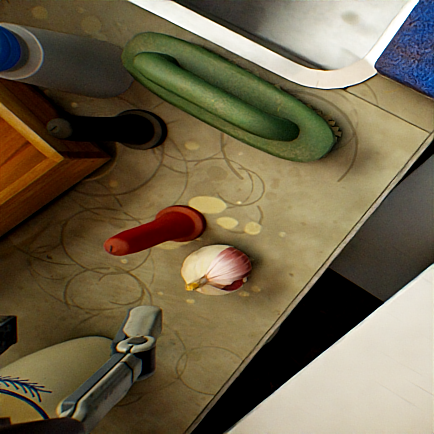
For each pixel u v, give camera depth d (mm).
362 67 362
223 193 391
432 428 479
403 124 375
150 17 356
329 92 369
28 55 282
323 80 365
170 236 360
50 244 403
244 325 422
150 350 154
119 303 417
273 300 416
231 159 383
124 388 138
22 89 350
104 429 451
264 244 402
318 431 480
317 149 334
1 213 345
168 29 358
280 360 1434
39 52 285
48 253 405
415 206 1301
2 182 372
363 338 453
